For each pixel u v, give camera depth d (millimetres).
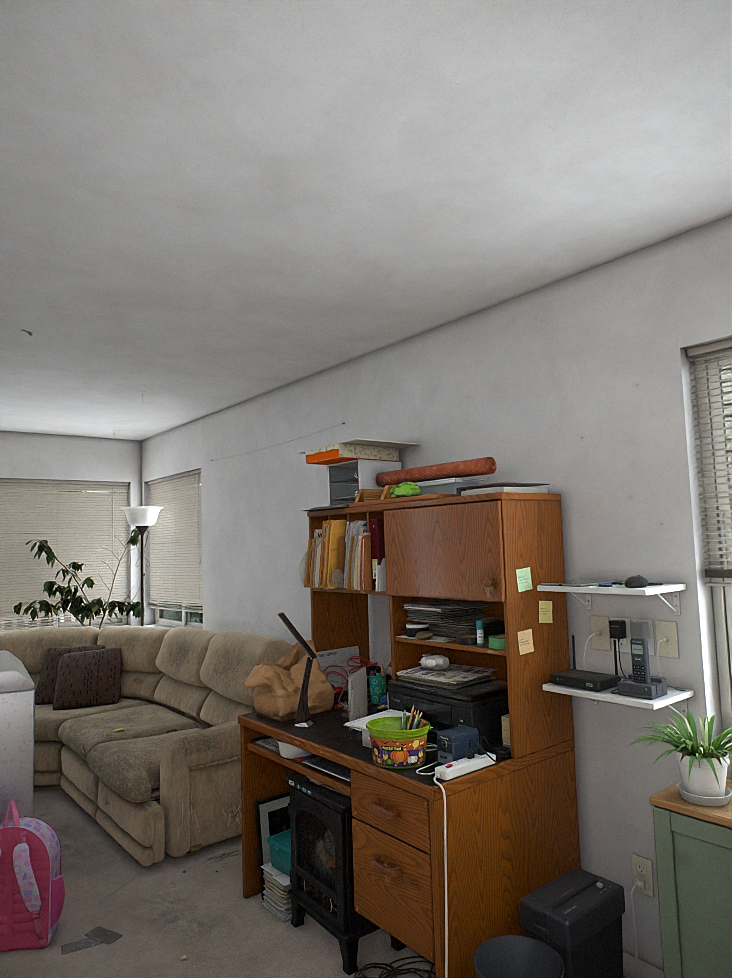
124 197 1830
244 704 3665
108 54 1301
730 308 2040
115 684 4540
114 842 3379
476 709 2272
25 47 1276
